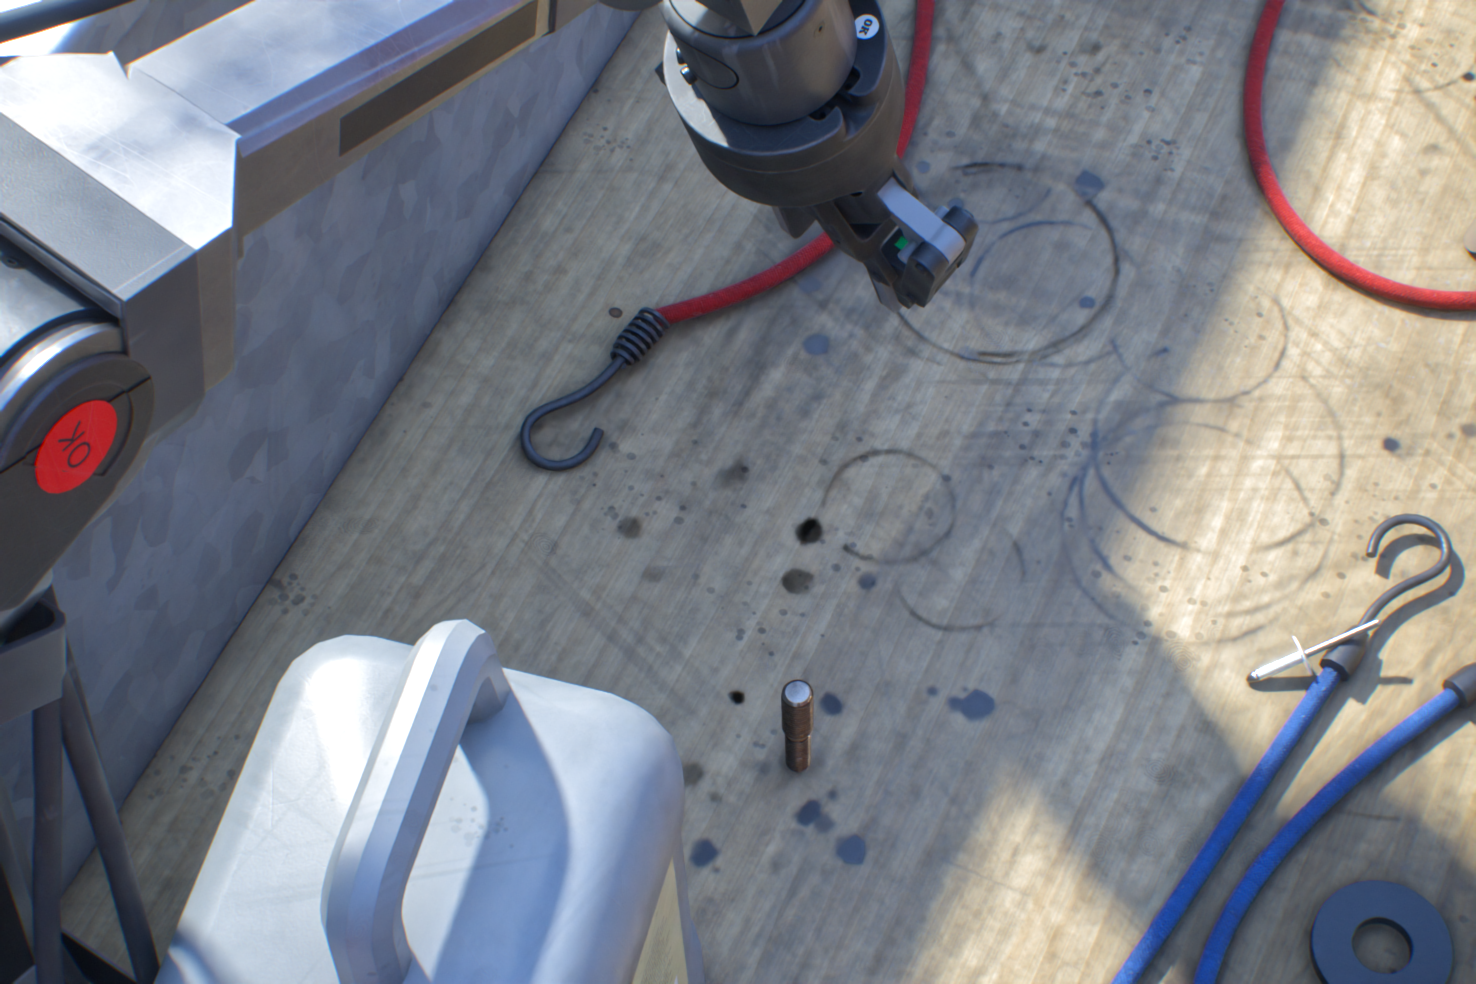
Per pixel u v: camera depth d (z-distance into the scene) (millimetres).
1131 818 922
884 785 930
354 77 595
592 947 679
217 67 583
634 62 1111
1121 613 966
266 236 870
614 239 1061
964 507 991
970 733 941
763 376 1024
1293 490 993
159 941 903
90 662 866
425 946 673
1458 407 1012
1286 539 981
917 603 969
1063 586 972
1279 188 1061
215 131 567
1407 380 1019
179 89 575
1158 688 949
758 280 1039
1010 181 1074
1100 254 1053
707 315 1040
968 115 1093
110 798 637
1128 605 968
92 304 540
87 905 910
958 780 931
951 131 1088
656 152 1085
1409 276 1045
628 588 974
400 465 1005
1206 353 1027
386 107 609
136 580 876
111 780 916
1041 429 1009
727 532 987
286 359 922
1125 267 1050
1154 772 931
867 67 810
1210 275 1047
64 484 547
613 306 1043
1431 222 1060
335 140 599
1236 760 933
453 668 667
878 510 991
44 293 535
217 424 889
